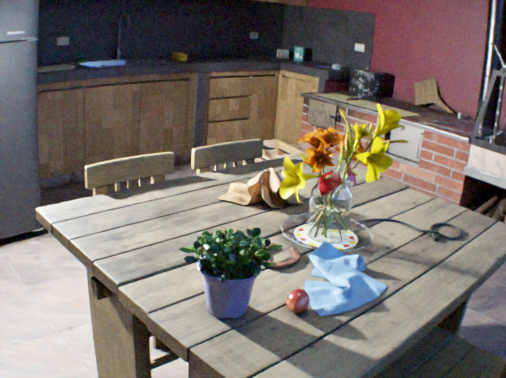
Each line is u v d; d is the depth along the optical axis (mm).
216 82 4544
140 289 1108
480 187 3683
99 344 1577
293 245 1381
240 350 932
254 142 2095
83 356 1985
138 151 4230
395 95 4702
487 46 3682
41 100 3503
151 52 4625
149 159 1793
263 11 5350
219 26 5038
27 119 2703
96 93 3797
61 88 3623
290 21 5504
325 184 1319
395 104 4331
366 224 1553
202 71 4367
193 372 1146
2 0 2345
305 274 1231
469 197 3575
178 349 952
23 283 2461
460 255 1377
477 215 1695
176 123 4399
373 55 4795
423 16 4270
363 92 4531
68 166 3830
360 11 4789
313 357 923
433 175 3583
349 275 1197
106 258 1221
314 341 979
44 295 2383
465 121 3924
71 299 2383
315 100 4286
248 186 1662
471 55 3995
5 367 1823
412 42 4428
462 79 4119
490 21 3599
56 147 3710
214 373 879
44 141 3625
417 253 1377
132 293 1089
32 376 1807
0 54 2451
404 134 3778
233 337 970
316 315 1063
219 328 996
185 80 4317
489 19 3605
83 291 2466
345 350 948
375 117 3887
